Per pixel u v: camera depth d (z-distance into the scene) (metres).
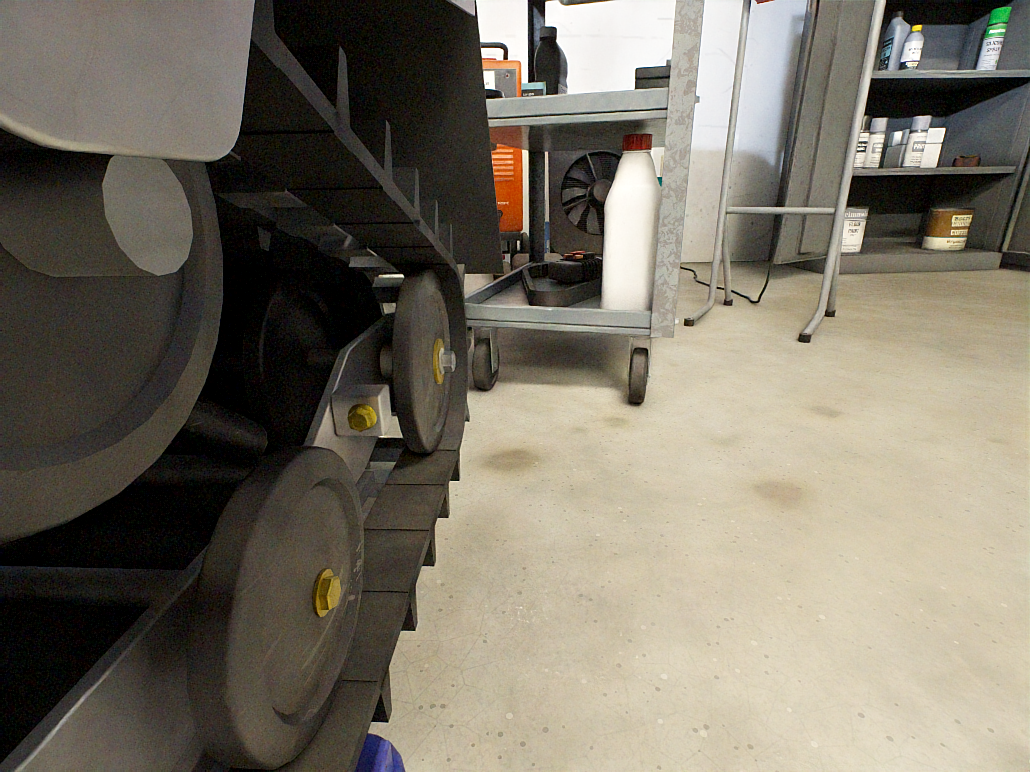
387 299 0.546
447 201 0.679
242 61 0.130
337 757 0.235
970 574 0.532
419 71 0.583
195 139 0.112
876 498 0.663
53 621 0.313
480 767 0.362
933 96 2.507
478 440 0.834
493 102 0.819
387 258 0.447
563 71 1.241
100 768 0.181
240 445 0.302
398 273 0.755
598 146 1.253
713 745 0.374
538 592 0.518
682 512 0.641
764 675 0.426
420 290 0.434
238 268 0.486
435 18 0.551
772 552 0.569
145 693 0.201
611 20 2.341
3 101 0.073
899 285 2.024
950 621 0.476
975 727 0.383
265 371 0.421
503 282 1.225
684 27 0.717
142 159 0.102
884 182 2.631
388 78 0.589
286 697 0.212
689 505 0.655
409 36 0.563
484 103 0.601
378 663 0.280
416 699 0.411
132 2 0.095
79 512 0.117
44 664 0.283
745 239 2.716
